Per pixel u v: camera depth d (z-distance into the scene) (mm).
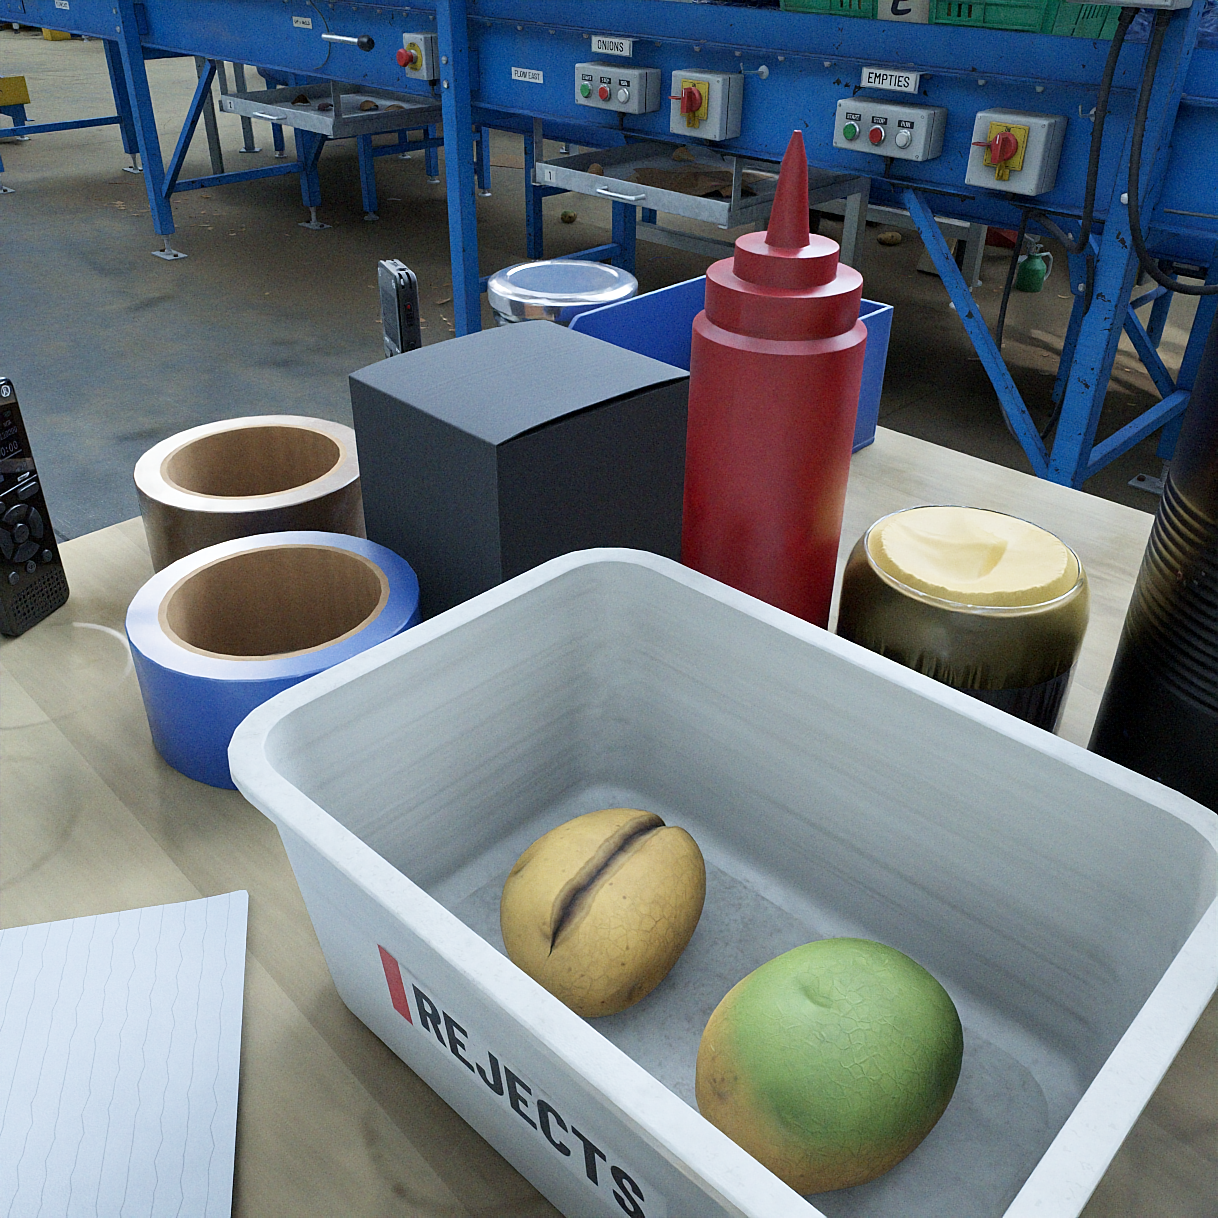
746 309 340
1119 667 363
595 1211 251
